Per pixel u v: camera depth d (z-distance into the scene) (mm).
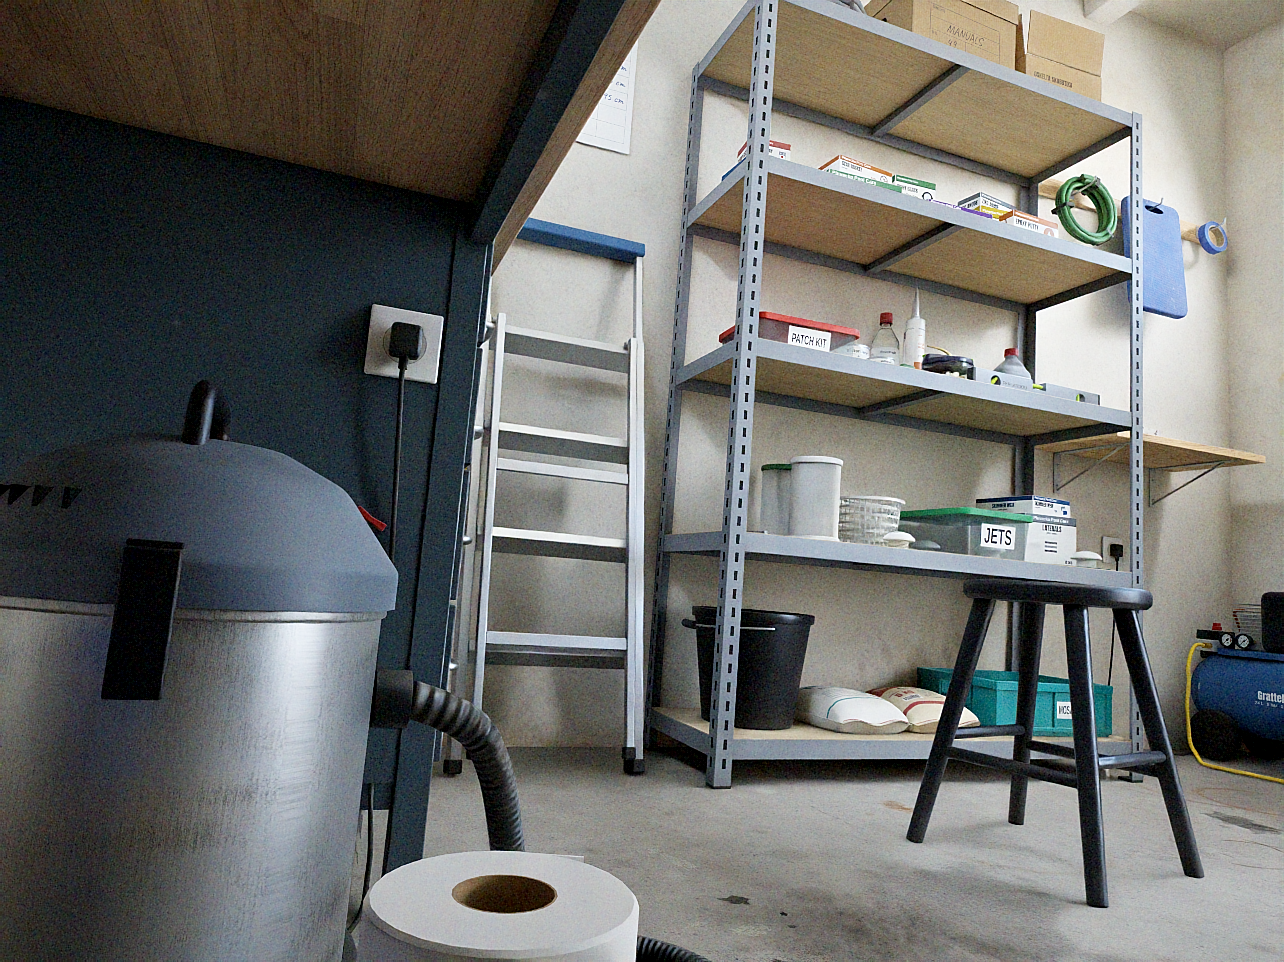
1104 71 2903
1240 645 2554
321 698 594
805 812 1559
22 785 498
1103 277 2389
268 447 943
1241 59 3082
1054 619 2587
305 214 982
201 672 532
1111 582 2131
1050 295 2553
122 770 508
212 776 532
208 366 929
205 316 933
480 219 980
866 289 2446
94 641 511
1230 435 2956
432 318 1015
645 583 2111
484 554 1723
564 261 2113
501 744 741
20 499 540
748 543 1765
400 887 338
